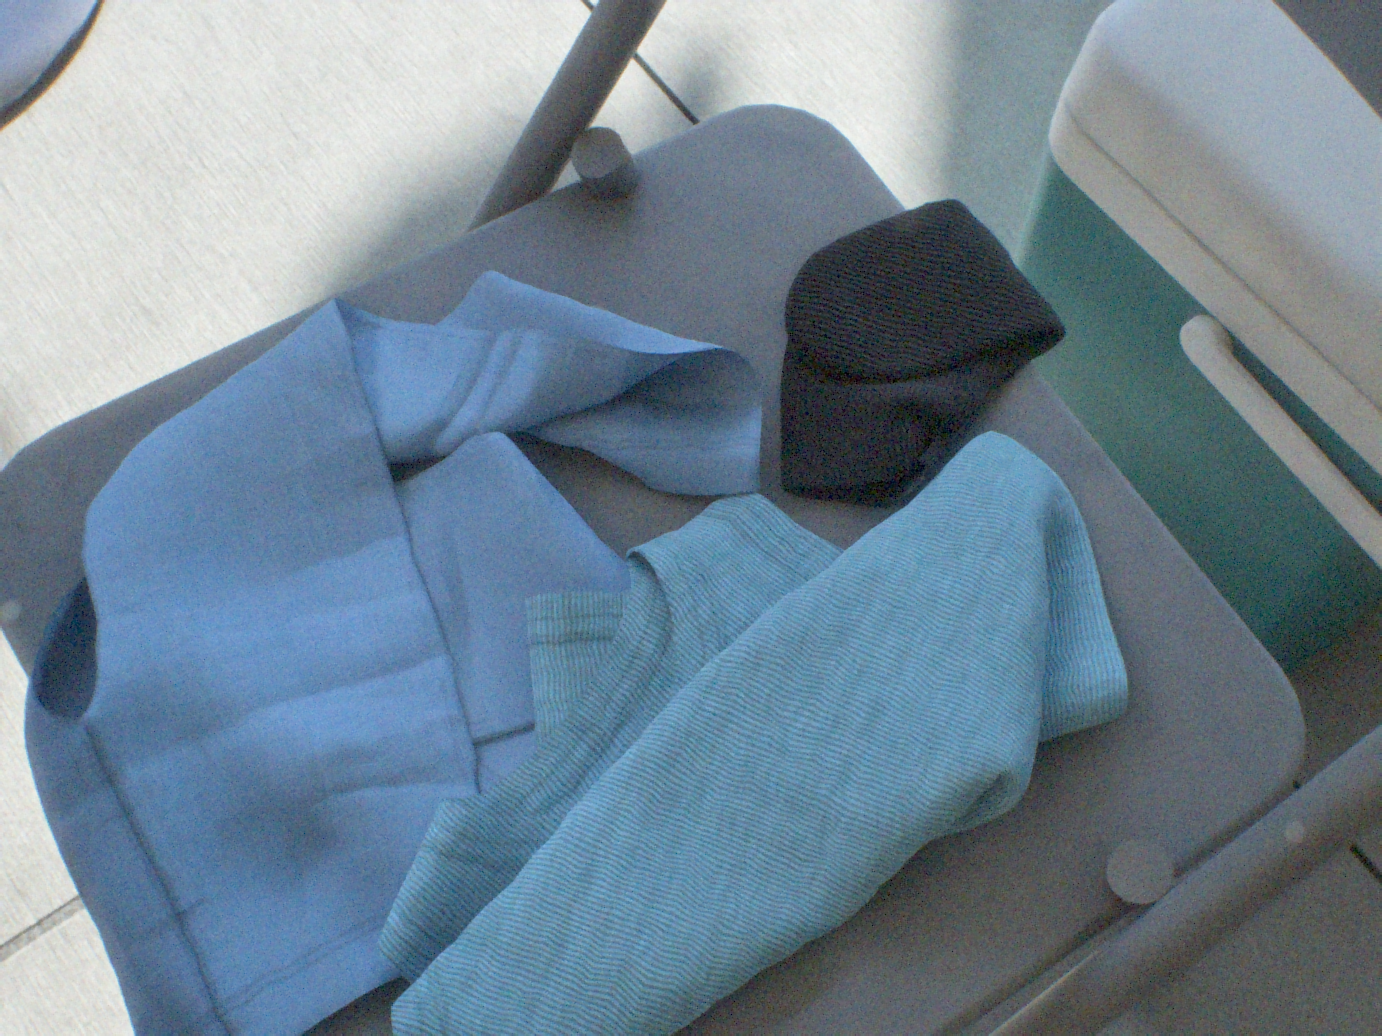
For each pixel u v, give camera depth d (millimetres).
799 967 600
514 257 704
